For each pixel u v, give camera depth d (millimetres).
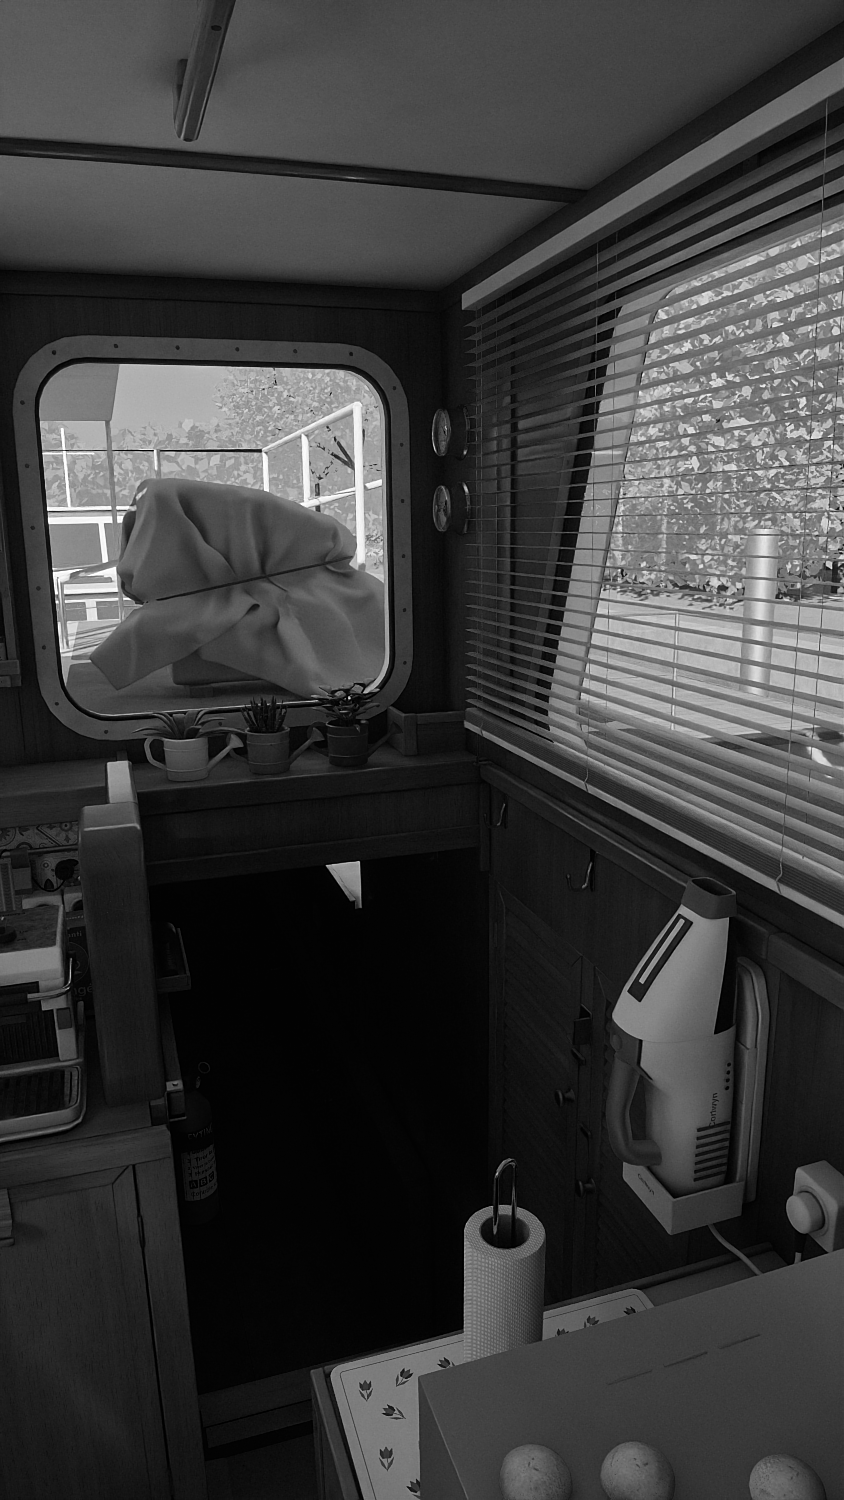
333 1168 3402
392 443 1929
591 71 959
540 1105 1781
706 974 1051
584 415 1392
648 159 1169
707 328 1042
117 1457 1370
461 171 1241
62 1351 1306
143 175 1229
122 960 1269
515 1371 660
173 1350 1353
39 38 866
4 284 1657
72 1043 1346
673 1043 1051
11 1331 1276
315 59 927
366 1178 2918
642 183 1104
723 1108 1092
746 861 1037
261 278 1768
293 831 1779
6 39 865
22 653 1802
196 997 4733
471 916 2041
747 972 1101
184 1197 1820
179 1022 4669
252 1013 4750
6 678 1697
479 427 1651
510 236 1531
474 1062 2101
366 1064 3012
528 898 1743
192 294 1755
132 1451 1376
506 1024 1918
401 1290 2639
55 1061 1350
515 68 952
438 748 1960
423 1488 673
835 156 829
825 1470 579
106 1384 1338
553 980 1689
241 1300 2953
